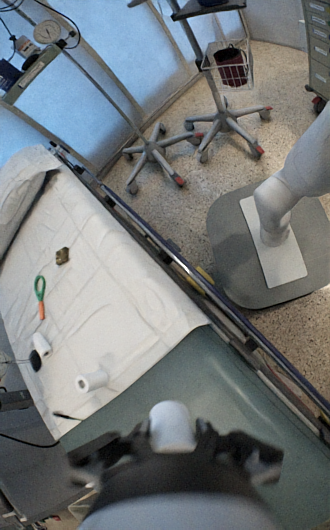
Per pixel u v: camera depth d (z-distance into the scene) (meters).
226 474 0.052
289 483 0.211
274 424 0.288
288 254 0.662
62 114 1.124
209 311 0.555
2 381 0.750
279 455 0.075
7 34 0.542
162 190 1.358
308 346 0.775
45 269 0.675
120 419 0.425
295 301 0.860
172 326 0.429
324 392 0.666
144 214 1.374
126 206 0.746
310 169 0.217
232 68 0.668
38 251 0.722
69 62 0.899
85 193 0.752
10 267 0.812
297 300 0.857
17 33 0.574
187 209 1.241
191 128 1.342
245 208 0.774
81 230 0.630
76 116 1.193
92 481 0.073
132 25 0.896
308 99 1.011
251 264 0.726
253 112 1.074
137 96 1.345
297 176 0.257
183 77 1.421
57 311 0.600
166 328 0.434
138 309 0.476
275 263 0.677
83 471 0.078
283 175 0.408
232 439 0.115
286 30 0.990
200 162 1.244
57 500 0.575
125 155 1.509
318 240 0.627
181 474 0.051
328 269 0.589
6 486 0.466
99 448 0.101
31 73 0.537
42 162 0.806
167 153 1.422
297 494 0.186
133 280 0.499
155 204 1.354
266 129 1.120
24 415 0.993
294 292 0.632
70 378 0.519
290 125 1.048
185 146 1.367
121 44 0.977
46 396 0.548
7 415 0.898
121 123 1.436
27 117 0.988
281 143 1.057
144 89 1.332
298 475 0.211
